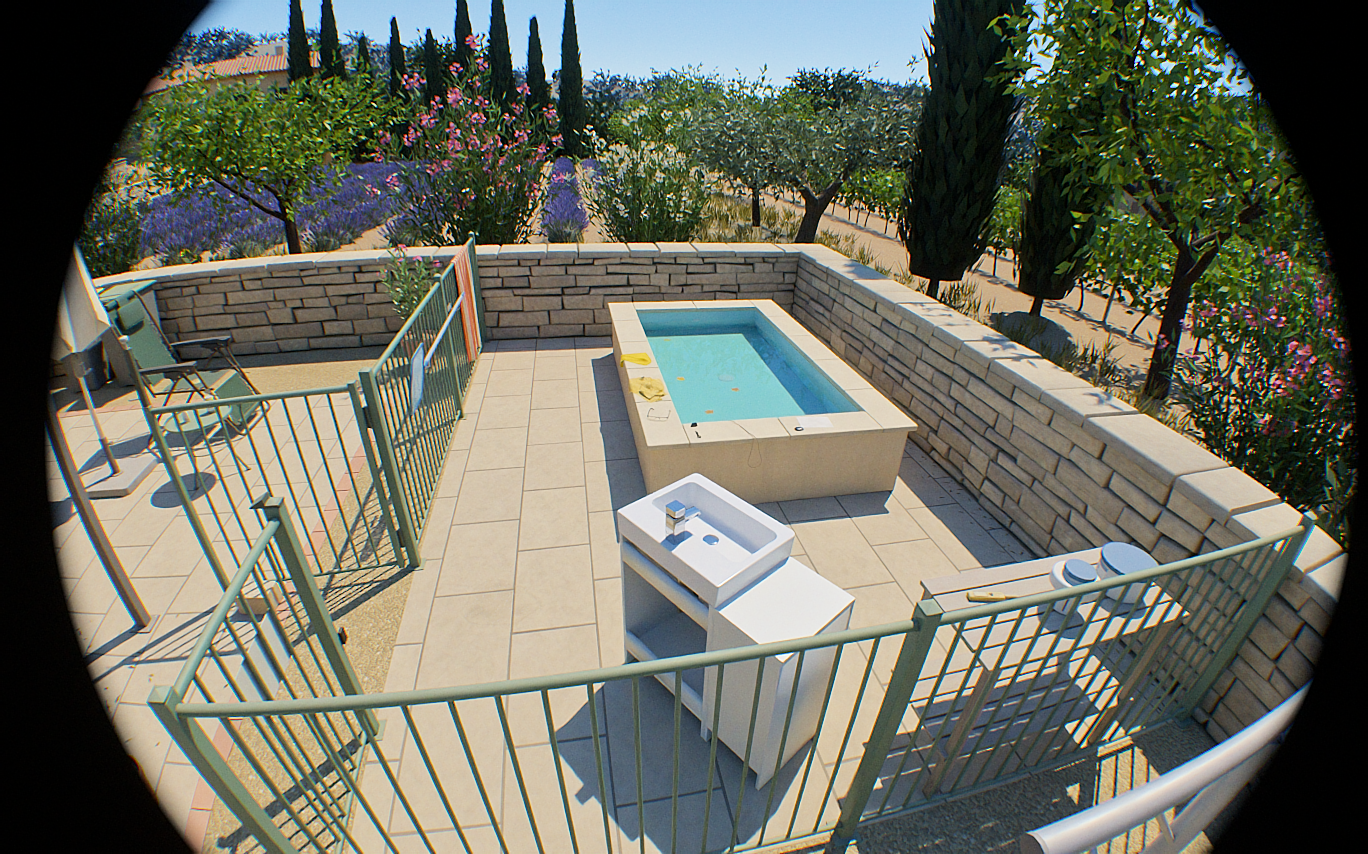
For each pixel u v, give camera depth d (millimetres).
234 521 3251
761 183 7828
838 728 2305
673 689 2297
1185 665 1989
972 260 8158
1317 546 1893
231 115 6112
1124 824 444
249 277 5257
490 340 6191
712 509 2310
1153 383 5930
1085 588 1488
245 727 2097
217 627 1241
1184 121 3413
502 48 31266
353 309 5664
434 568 3032
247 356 5590
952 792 1964
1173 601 1683
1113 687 2145
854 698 2437
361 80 7088
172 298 5141
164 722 1007
